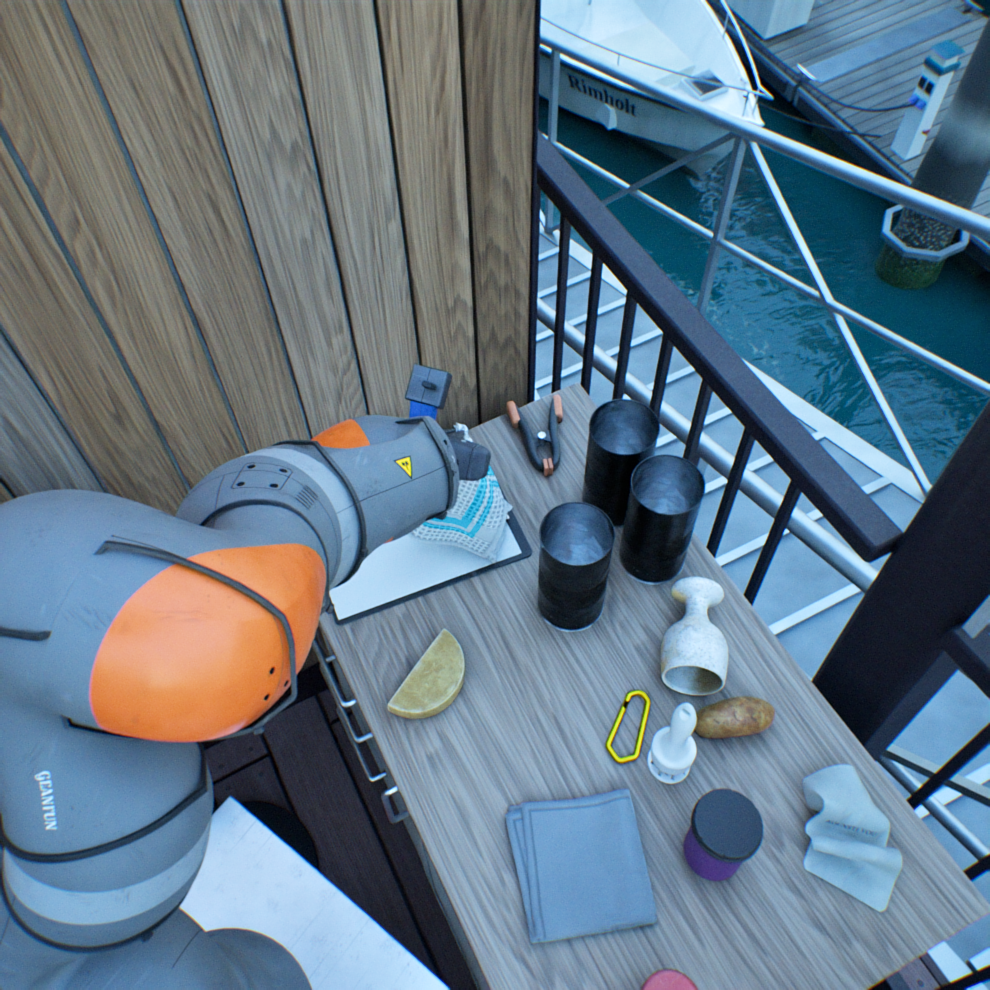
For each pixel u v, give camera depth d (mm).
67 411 1314
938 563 1195
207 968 848
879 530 1267
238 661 595
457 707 1409
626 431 1518
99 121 1054
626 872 1263
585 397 1718
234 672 595
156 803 695
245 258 1263
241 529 689
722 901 1266
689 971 1225
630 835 1286
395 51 1153
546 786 1346
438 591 1513
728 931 1248
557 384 2063
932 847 1300
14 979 770
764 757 1364
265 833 1294
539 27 1221
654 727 1388
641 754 1368
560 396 1720
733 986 1216
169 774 707
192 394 1393
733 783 1345
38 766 661
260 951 1157
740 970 1225
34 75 994
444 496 963
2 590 593
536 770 1358
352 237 1320
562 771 1357
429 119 1242
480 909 1265
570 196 1629
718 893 1271
